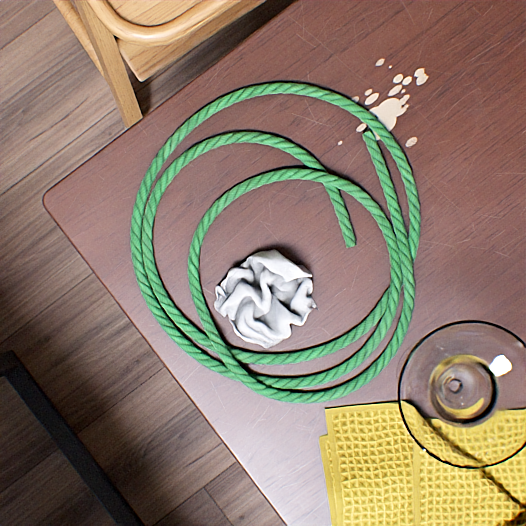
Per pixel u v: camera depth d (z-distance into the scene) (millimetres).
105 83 1691
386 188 922
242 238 931
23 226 1683
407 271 909
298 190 932
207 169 933
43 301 1679
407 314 917
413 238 921
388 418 920
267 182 925
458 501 902
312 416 925
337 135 934
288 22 938
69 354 1676
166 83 1691
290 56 936
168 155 926
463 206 931
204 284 929
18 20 1695
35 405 1641
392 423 919
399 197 932
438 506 901
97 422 1672
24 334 1677
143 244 922
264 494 923
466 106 934
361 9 938
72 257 1681
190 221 931
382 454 910
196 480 1668
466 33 937
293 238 931
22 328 1678
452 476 902
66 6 1524
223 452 1670
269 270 902
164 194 932
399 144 933
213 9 949
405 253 912
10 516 1667
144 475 1669
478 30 937
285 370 926
